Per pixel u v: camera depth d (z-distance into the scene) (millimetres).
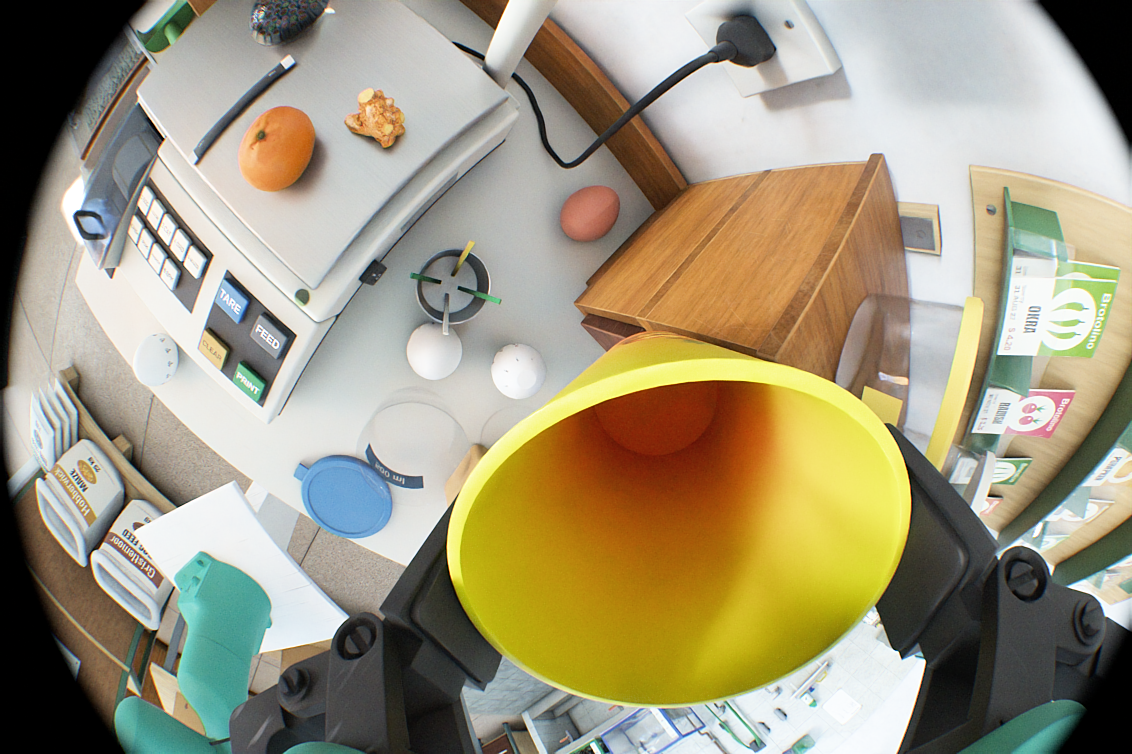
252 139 92
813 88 152
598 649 69
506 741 2088
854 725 1109
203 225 129
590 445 145
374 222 204
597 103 291
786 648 54
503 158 311
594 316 311
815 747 1167
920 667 1067
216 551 257
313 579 1137
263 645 314
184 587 206
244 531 283
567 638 68
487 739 2321
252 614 257
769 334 139
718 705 1907
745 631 66
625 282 280
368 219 187
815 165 200
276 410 229
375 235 208
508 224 339
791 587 66
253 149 97
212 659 137
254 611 265
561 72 269
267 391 213
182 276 134
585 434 144
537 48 247
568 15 208
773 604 67
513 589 65
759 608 69
